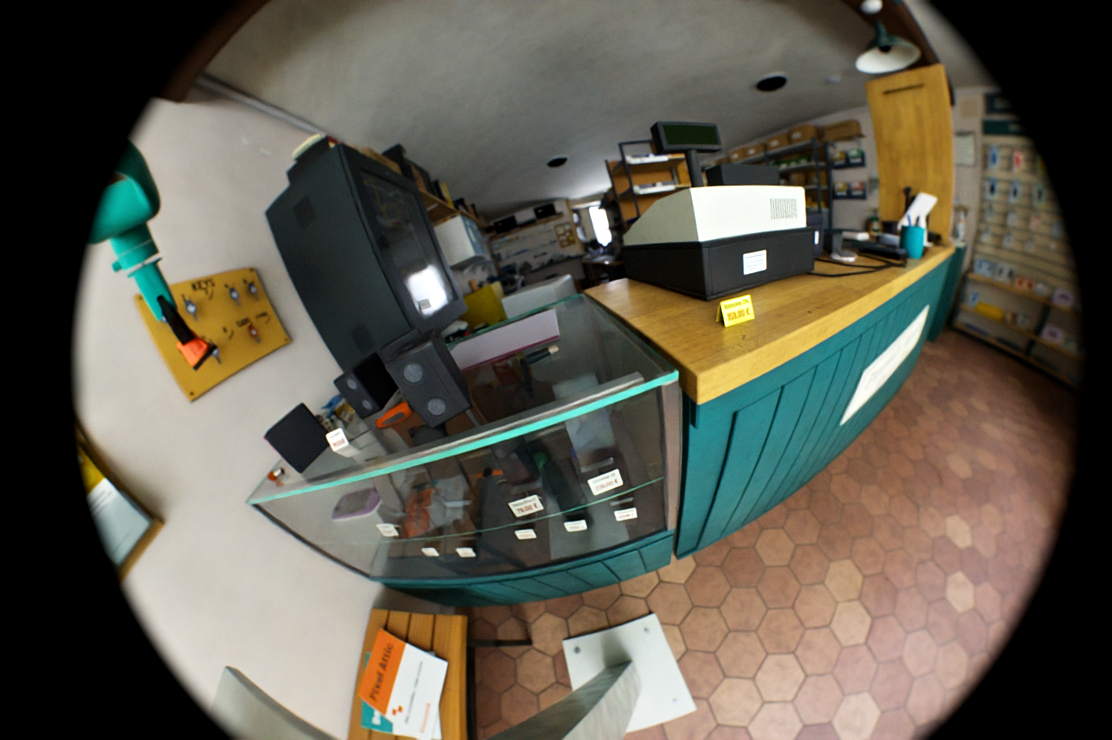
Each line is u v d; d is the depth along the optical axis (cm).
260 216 29.9
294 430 23.9
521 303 175.0
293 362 45.5
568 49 63.5
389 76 42.4
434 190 156.5
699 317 30.1
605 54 70.6
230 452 19.9
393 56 33.3
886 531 36.1
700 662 36.1
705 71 83.6
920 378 68.0
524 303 174.1
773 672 24.2
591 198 517.8
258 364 32.8
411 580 42.0
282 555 22.5
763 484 46.1
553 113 131.1
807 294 26.8
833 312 20.7
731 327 25.3
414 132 92.7
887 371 42.4
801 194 27.8
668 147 24.9
